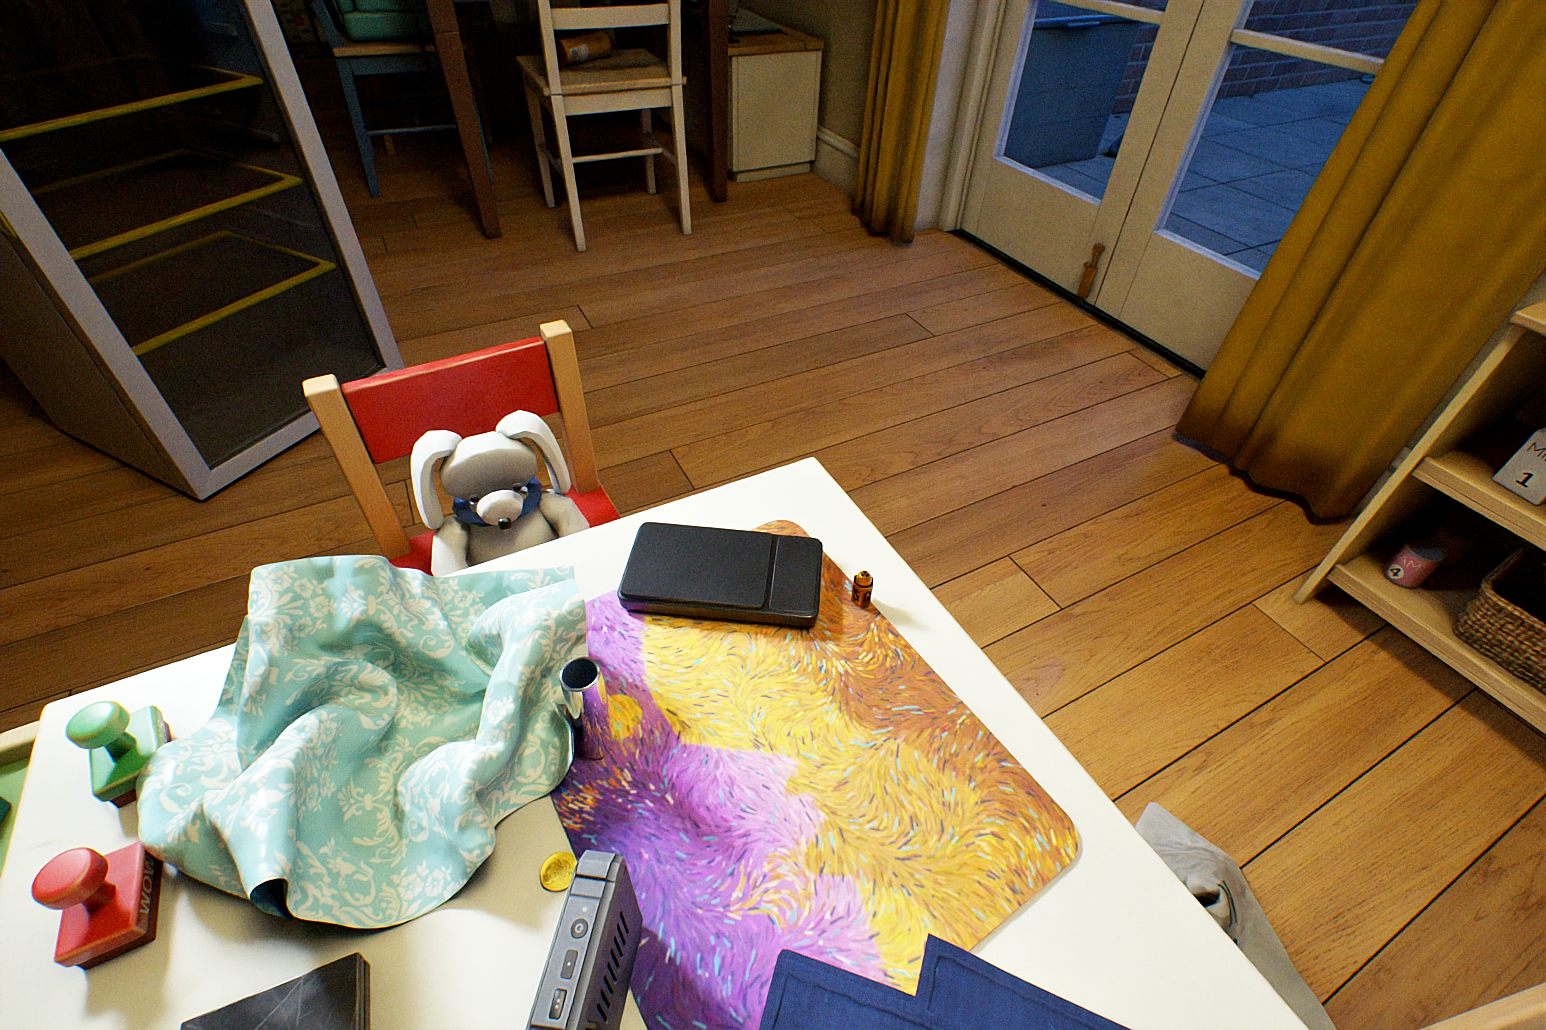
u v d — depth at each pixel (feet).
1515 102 3.137
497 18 15.570
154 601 3.825
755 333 6.118
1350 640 3.894
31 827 1.259
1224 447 4.876
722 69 7.392
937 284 6.925
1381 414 4.035
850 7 7.685
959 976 1.130
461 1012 1.083
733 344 5.973
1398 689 3.675
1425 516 4.271
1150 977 1.146
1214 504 4.683
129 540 4.141
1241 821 3.141
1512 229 3.367
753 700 1.484
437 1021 1.074
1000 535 4.406
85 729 1.219
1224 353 4.638
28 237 3.267
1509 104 3.155
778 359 5.827
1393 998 2.666
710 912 1.188
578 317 6.227
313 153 4.279
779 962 1.132
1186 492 4.762
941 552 4.282
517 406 2.740
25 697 3.387
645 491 4.596
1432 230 3.517
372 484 2.596
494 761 1.213
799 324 6.258
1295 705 3.585
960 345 6.086
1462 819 3.180
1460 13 3.229
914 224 7.294
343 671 1.310
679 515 1.893
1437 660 3.819
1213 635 3.890
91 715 1.239
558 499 2.568
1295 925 2.840
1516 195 3.324
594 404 5.282
